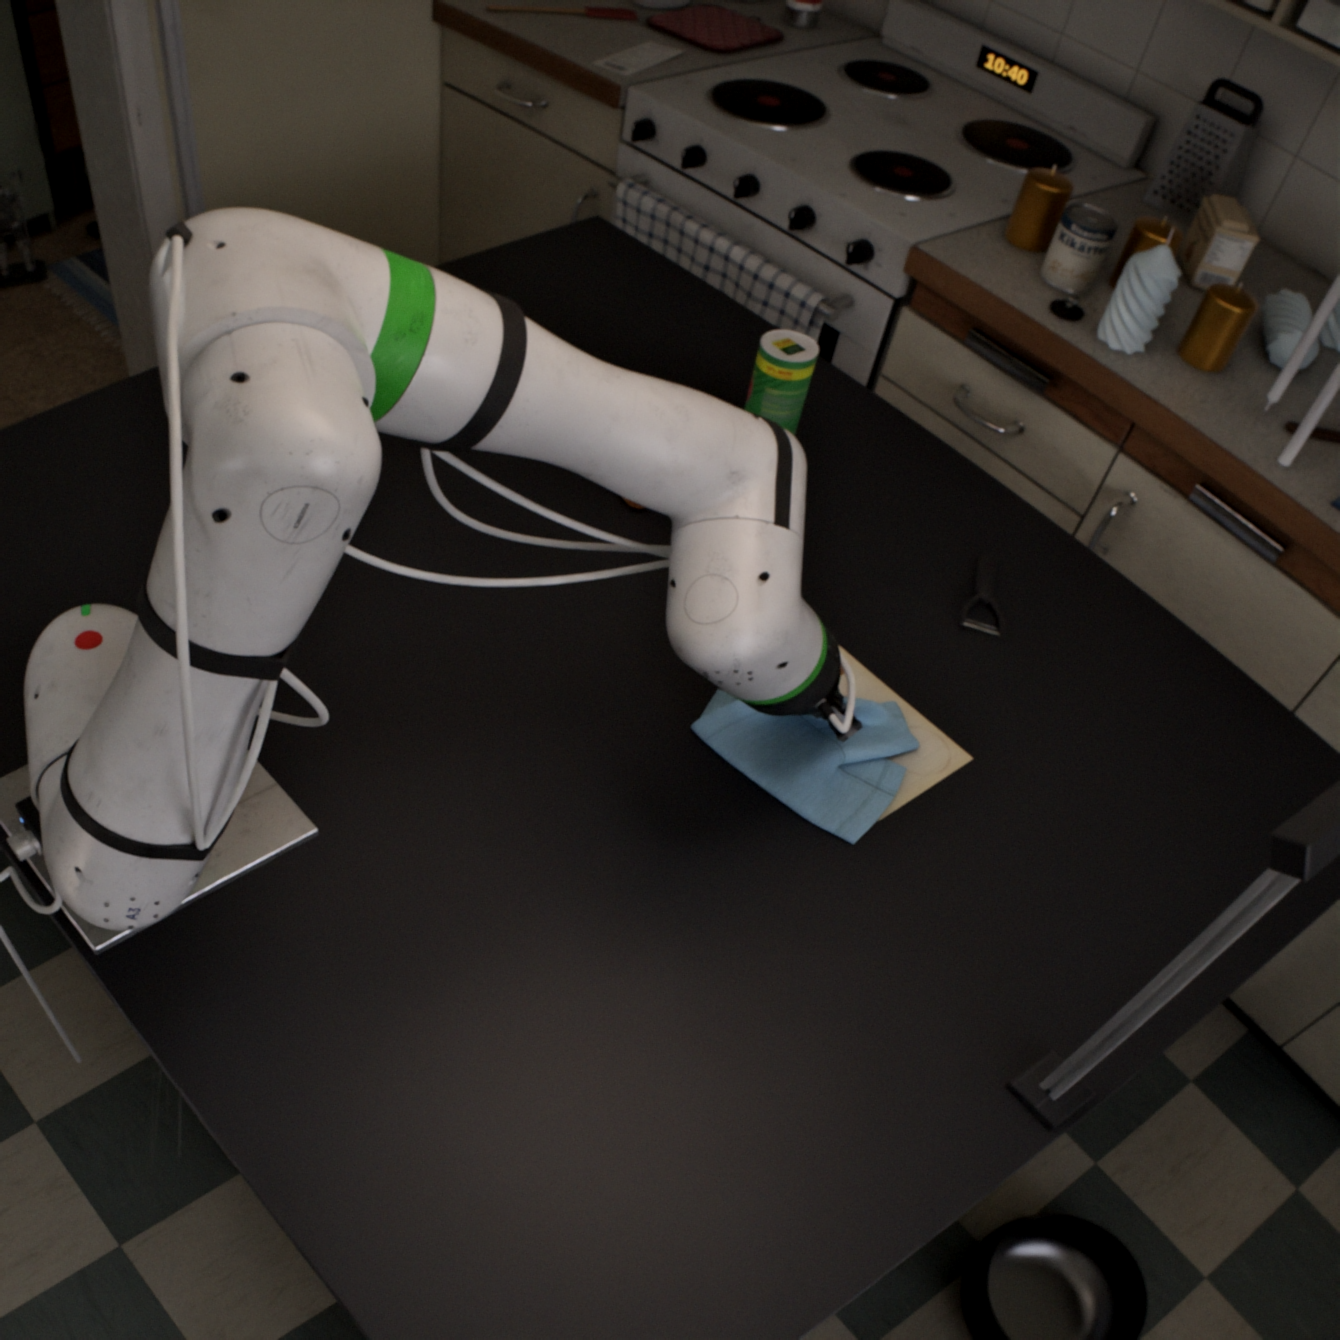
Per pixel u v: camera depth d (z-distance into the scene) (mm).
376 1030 1181
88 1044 2011
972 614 1441
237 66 1897
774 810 1303
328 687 1363
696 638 986
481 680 1371
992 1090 1167
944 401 1753
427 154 2266
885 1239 1101
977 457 1770
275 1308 1831
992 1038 1191
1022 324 1540
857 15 1975
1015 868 1279
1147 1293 1860
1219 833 1309
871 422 1599
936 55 1875
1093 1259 1851
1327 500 1393
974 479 1554
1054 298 1558
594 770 1320
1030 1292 1855
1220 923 868
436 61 2091
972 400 1712
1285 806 1331
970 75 1855
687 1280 1082
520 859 1268
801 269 1787
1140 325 1463
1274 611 1520
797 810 1292
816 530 1496
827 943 1233
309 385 666
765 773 1304
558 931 1232
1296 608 1489
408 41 2023
